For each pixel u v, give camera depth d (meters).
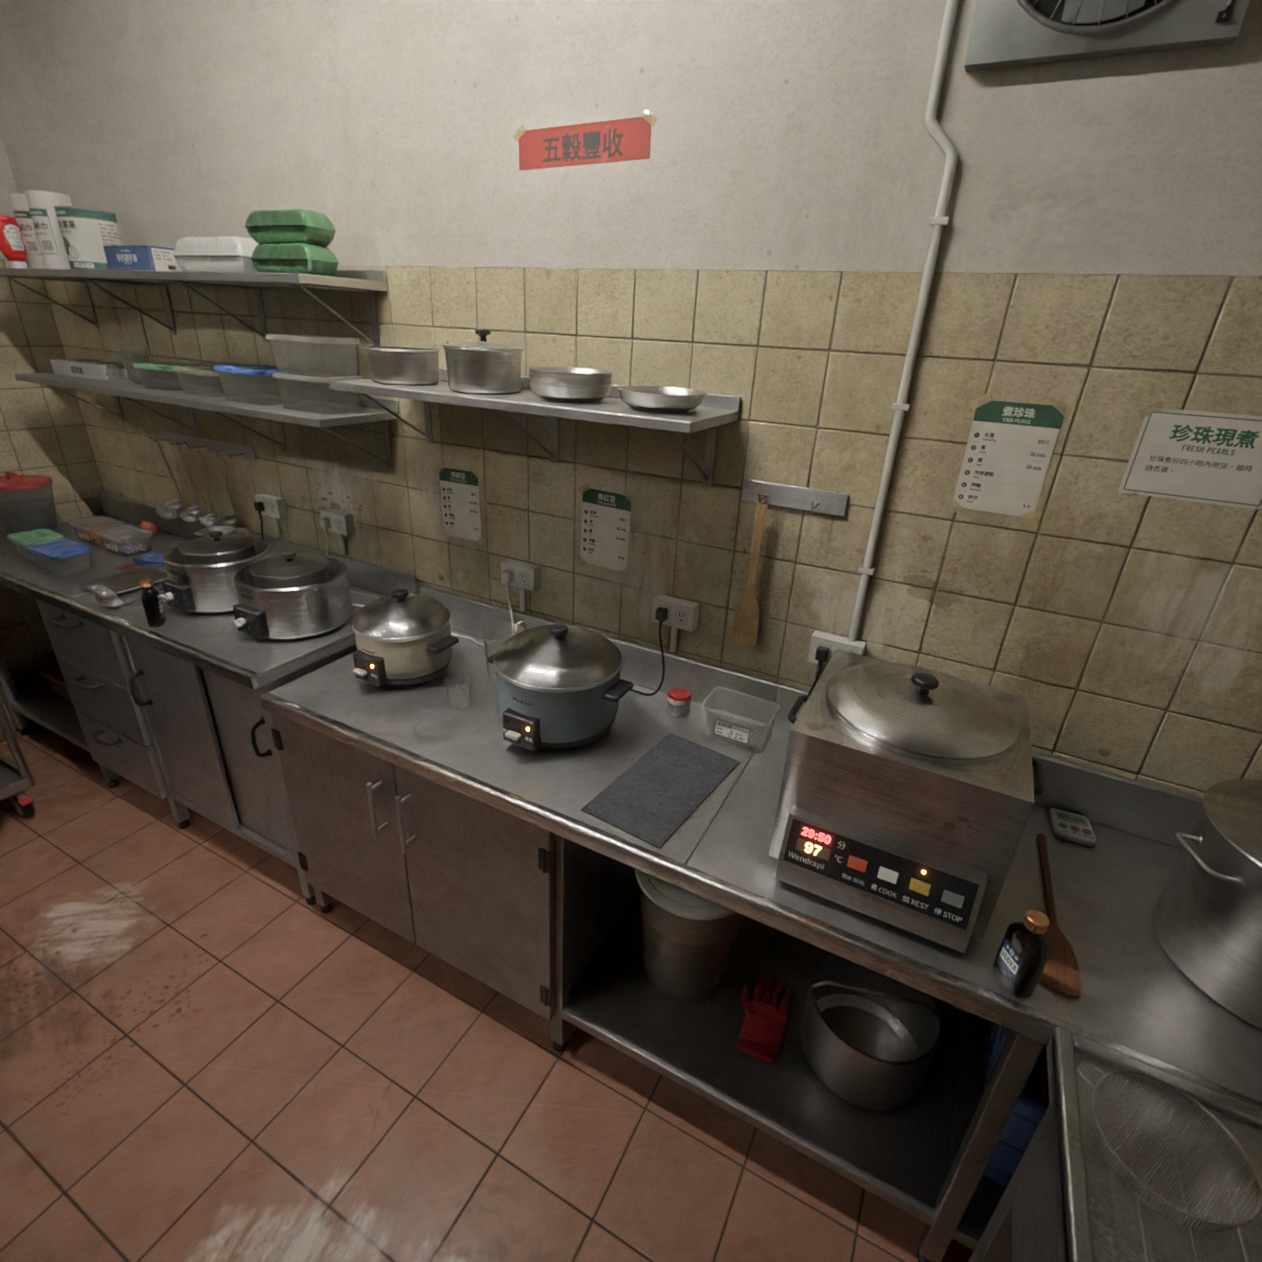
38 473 2.704
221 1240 1.330
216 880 2.162
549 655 1.494
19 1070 1.604
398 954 1.944
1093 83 1.047
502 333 1.704
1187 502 1.175
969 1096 1.490
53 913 2.016
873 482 1.409
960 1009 1.681
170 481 2.651
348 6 1.588
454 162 1.601
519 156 1.520
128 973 1.848
